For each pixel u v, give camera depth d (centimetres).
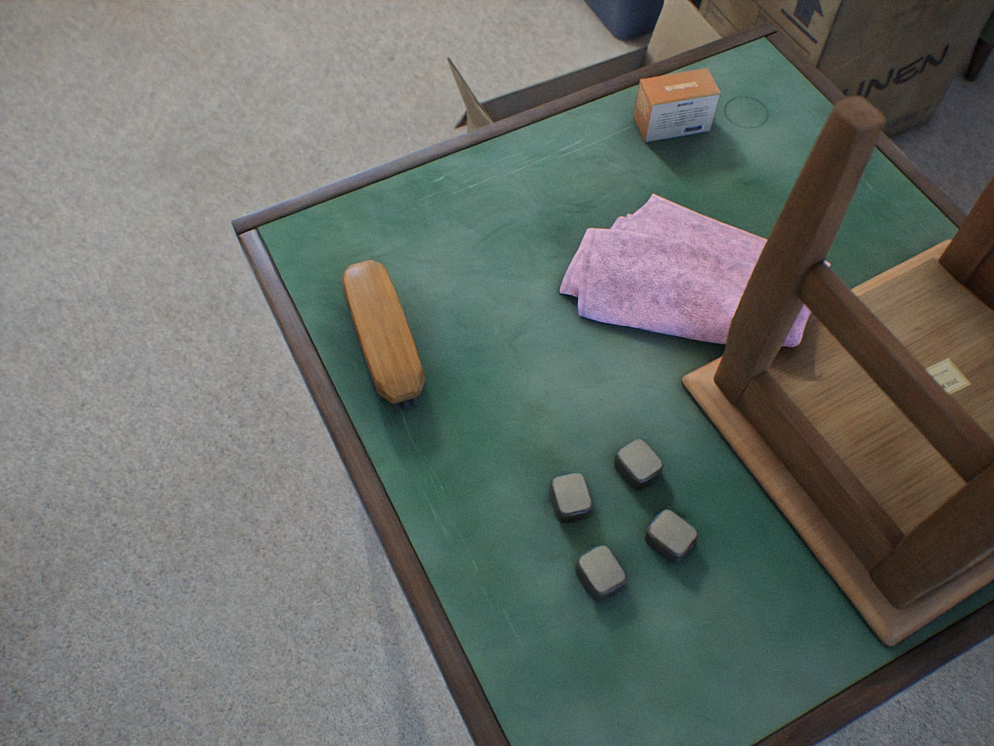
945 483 82.4
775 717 73.6
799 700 74.3
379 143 201.6
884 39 168.5
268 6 226.2
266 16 224.2
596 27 222.1
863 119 56.1
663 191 103.2
